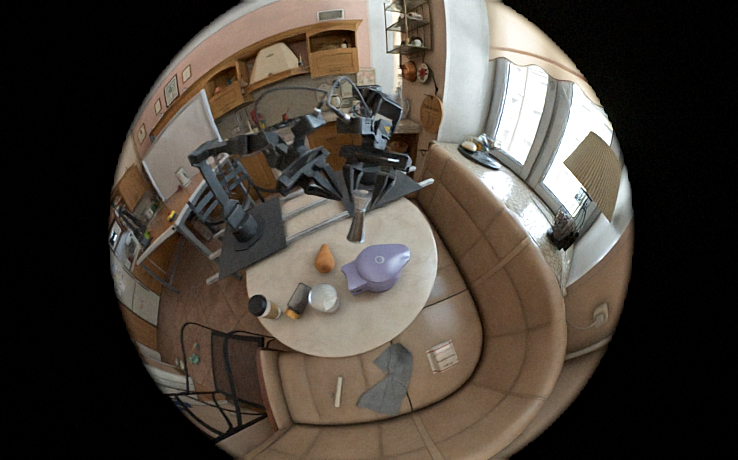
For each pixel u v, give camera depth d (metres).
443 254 0.837
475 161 0.764
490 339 0.492
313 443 0.178
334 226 0.625
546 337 0.209
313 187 0.302
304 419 0.320
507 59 0.286
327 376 0.480
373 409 0.381
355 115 1.320
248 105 1.321
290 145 0.240
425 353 0.529
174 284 1.063
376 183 0.278
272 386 0.379
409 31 0.502
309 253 0.550
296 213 0.676
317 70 1.144
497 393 0.226
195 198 0.749
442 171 0.805
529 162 0.566
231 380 0.251
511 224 0.448
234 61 0.567
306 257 0.540
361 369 0.509
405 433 0.229
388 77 1.598
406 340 0.577
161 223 0.565
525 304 0.363
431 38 0.421
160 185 0.763
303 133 0.207
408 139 1.302
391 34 1.001
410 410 0.368
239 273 1.279
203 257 1.401
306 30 0.636
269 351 0.499
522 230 0.411
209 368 0.564
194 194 0.730
